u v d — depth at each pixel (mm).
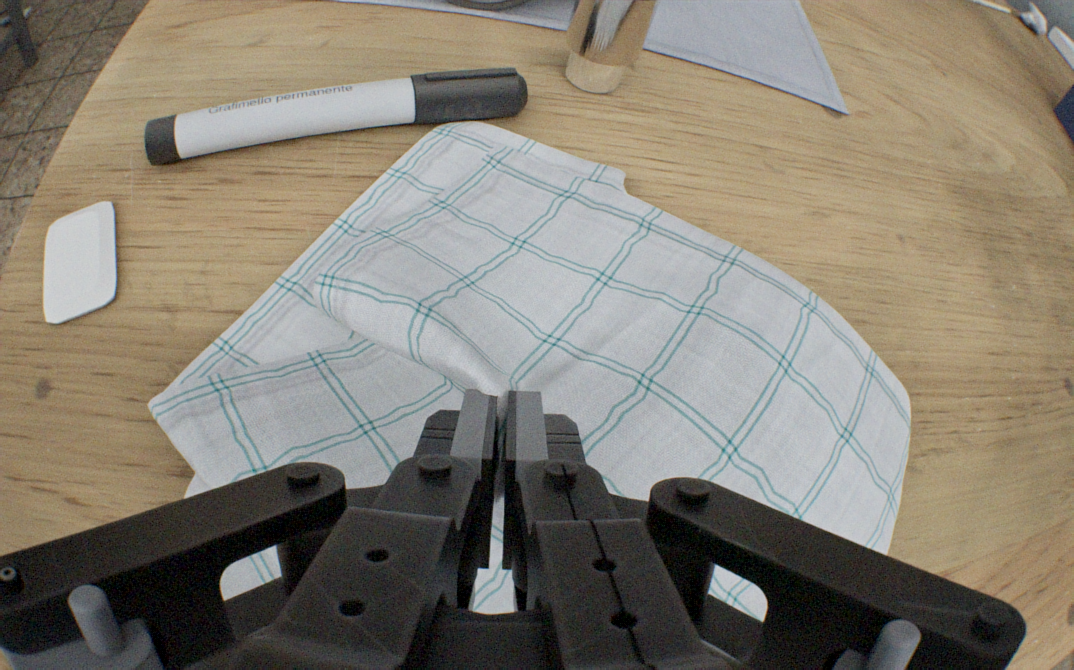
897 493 153
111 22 1460
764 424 146
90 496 133
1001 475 183
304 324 165
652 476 142
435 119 205
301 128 190
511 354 150
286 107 185
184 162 188
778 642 65
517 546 89
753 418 146
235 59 216
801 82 268
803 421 147
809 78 272
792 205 224
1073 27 622
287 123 187
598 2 192
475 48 237
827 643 60
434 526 64
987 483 180
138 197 179
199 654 63
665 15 273
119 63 209
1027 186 292
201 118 178
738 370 150
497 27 247
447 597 65
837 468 147
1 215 1080
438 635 55
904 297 213
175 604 60
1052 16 624
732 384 149
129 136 191
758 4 304
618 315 165
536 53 241
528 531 73
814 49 291
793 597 64
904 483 175
